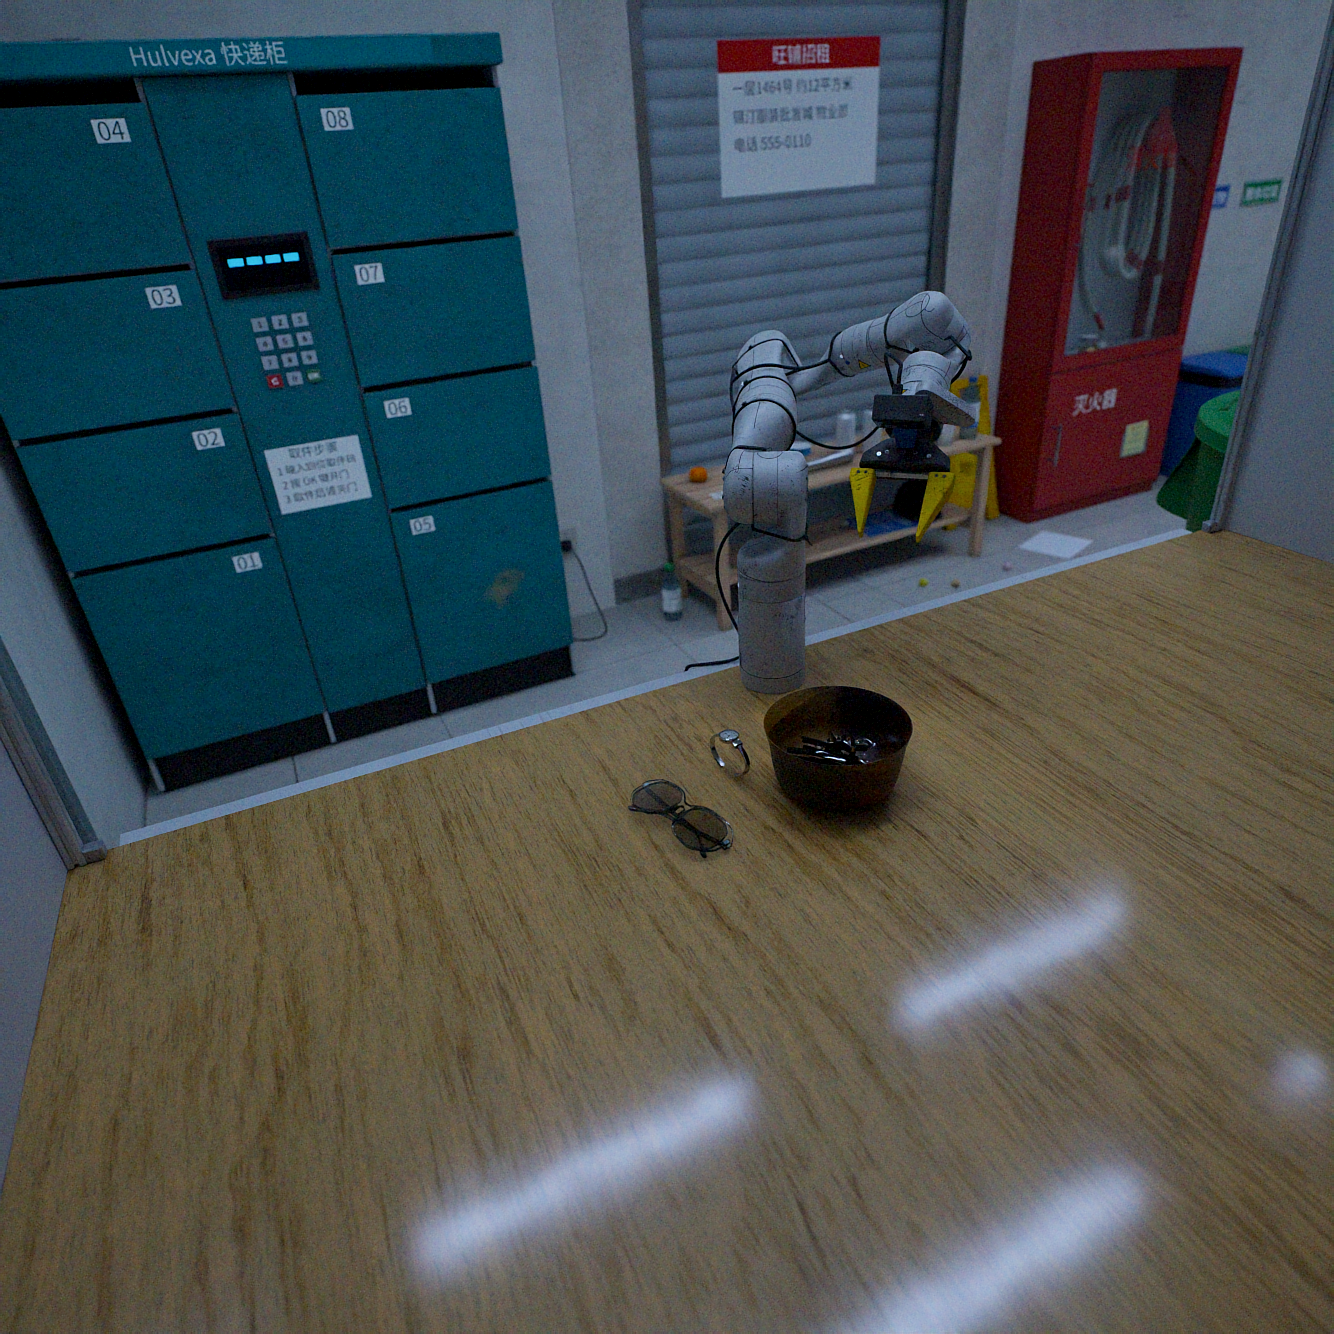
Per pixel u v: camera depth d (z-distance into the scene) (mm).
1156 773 1050
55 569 2175
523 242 2643
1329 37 1305
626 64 2565
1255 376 1525
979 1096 711
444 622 2540
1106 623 1379
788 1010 795
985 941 848
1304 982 783
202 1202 679
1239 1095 696
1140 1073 718
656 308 2919
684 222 2871
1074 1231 618
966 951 839
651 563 3284
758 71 2776
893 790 1057
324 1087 759
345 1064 778
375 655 2499
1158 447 3825
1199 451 1942
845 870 945
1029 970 815
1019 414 3582
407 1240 644
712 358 3108
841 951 849
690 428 3183
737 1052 761
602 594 3249
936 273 3323
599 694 2738
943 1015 779
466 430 2346
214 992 859
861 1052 753
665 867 968
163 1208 677
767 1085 732
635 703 1269
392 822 1070
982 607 1455
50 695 1847
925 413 1087
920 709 1204
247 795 2403
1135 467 3814
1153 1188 640
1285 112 3705
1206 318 4002
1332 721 1116
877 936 862
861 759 1095
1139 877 906
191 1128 734
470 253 2175
